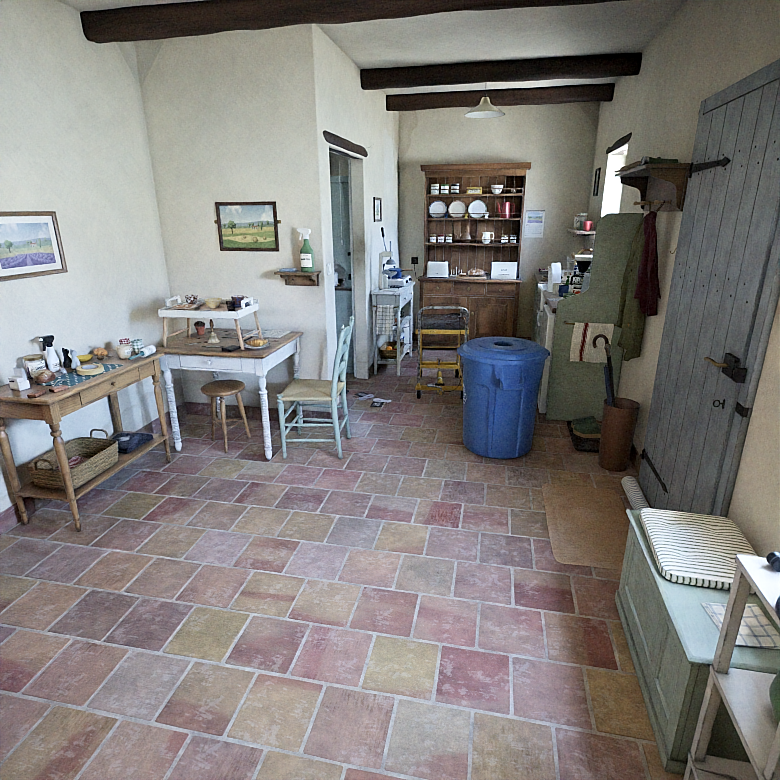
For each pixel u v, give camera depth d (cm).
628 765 154.7
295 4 273.9
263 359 324.1
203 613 214.1
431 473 327.5
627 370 369.0
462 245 611.0
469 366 334.7
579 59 389.6
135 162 350.6
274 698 176.6
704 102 246.5
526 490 306.9
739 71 217.7
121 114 335.3
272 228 362.0
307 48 321.7
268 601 220.6
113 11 294.3
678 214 282.1
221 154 353.5
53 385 260.9
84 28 300.5
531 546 255.9
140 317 364.8
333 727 166.5
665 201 290.1
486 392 331.6
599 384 392.9
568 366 393.4
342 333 318.2
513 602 219.4
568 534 263.8
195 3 284.4
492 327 593.1
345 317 511.3
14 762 156.5
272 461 344.5
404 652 194.7
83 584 231.3
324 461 343.9
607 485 311.9
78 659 192.5
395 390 479.3
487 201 590.1
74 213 303.1
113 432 345.2
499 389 327.4
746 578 118.9
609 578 233.2
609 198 495.6
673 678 154.6
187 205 370.0
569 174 567.2
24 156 269.4
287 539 262.5
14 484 267.5
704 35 259.8
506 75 402.5
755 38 205.1
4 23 254.6
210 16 285.0
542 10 300.8
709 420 217.6
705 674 140.2
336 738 163.0
